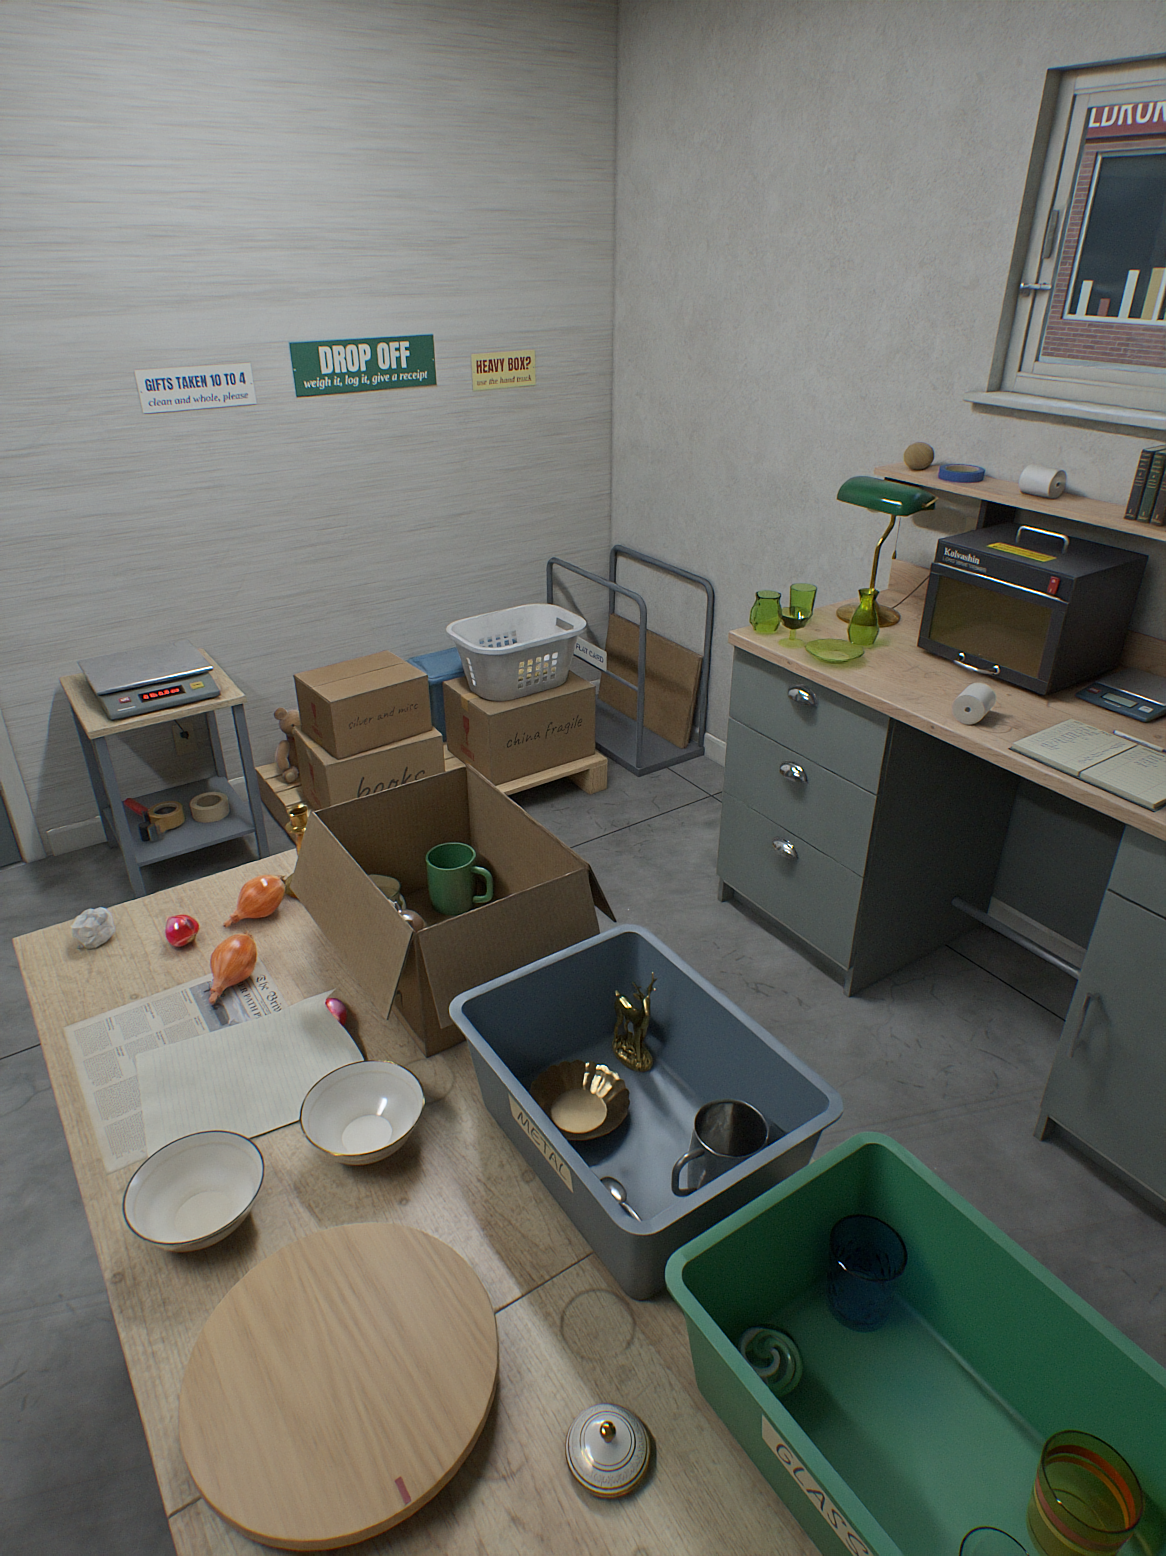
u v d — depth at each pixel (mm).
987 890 2916
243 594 3338
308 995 1467
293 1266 1043
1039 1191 2164
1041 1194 2157
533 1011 1292
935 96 2452
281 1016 1425
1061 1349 894
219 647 3364
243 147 2830
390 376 3320
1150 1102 1995
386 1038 1389
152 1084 1315
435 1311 1000
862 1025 2610
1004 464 2558
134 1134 1244
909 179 2567
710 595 3632
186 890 1700
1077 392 2410
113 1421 1753
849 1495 748
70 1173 2209
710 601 3642
